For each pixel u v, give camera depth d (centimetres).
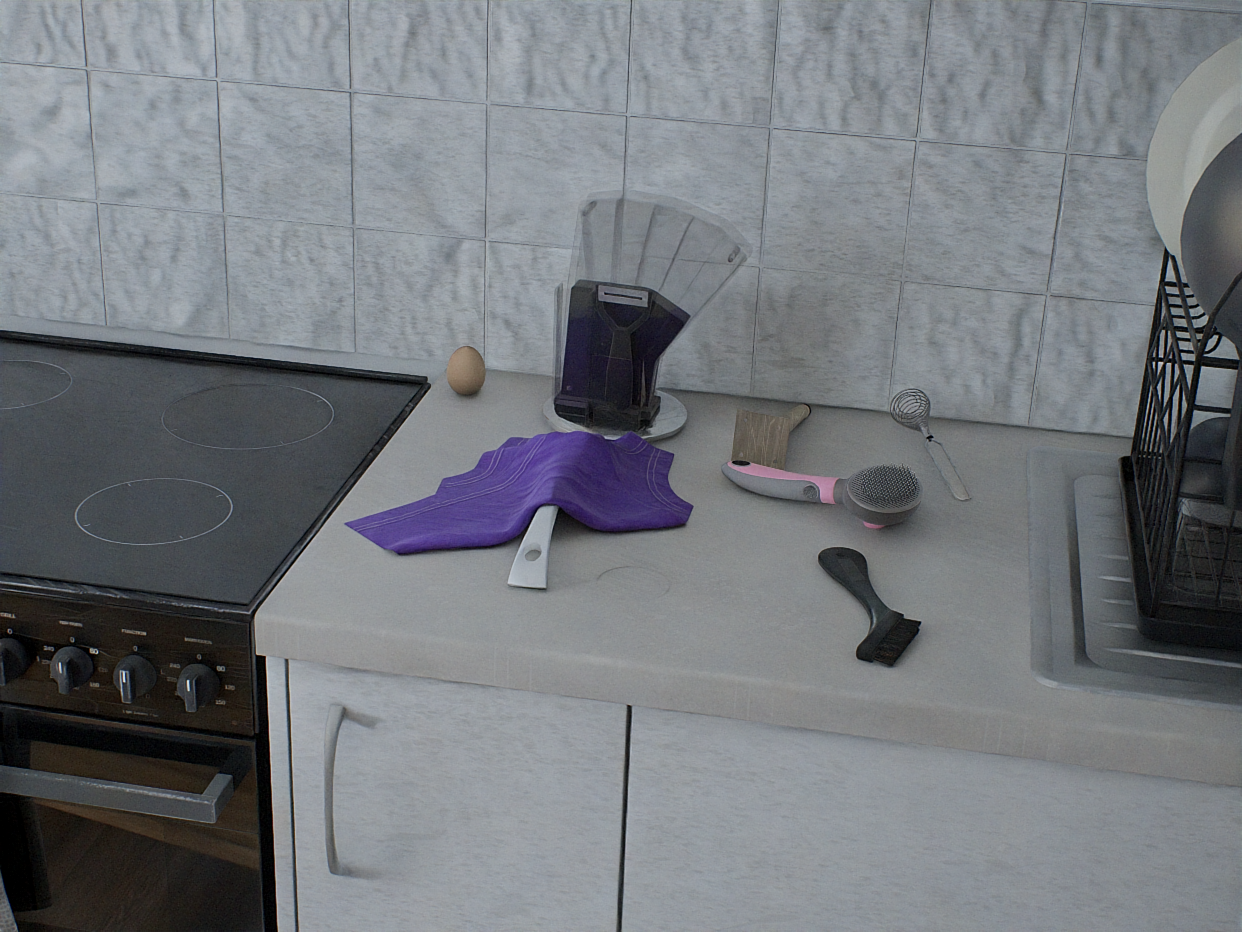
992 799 152.6
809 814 156.4
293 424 197.0
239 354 215.3
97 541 170.7
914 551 172.3
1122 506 181.3
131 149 206.8
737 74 191.0
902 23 185.9
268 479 184.3
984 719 147.5
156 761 168.6
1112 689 150.3
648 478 184.0
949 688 150.0
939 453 193.2
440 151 200.2
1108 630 160.8
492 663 154.0
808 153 192.8
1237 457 145.7
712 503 179.9
